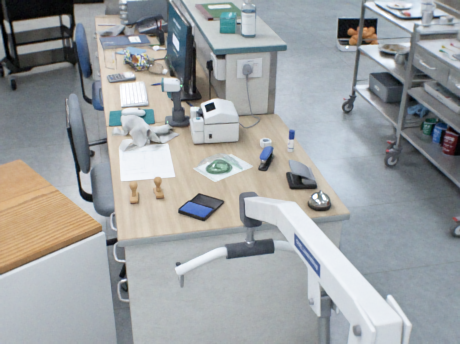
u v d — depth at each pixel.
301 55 6.022
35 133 4.377
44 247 1.855
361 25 4.427
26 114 4.674
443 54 3.360
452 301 2.828
